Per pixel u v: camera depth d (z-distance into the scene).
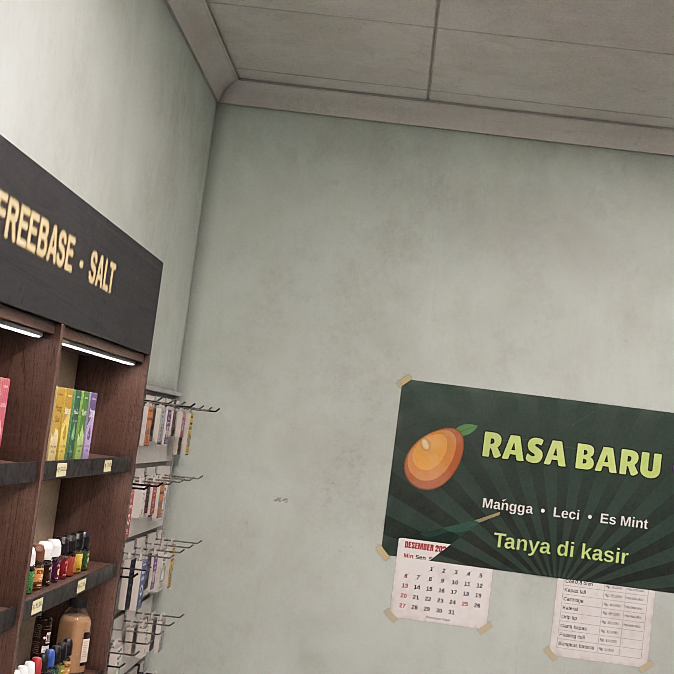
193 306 4.118
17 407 2.002
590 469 4.026
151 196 3.339
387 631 4.011
